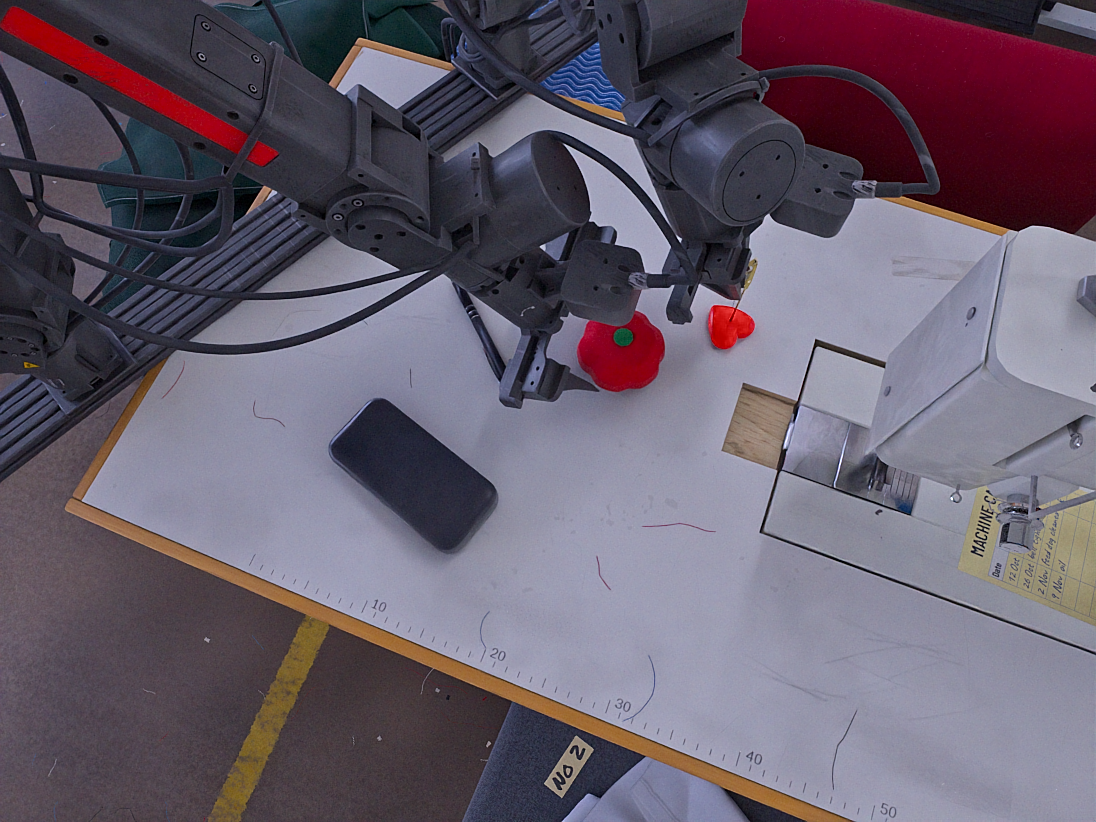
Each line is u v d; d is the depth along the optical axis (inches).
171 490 23.70
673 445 24.04
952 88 27.50
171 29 12.56
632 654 21.78
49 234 19.75
